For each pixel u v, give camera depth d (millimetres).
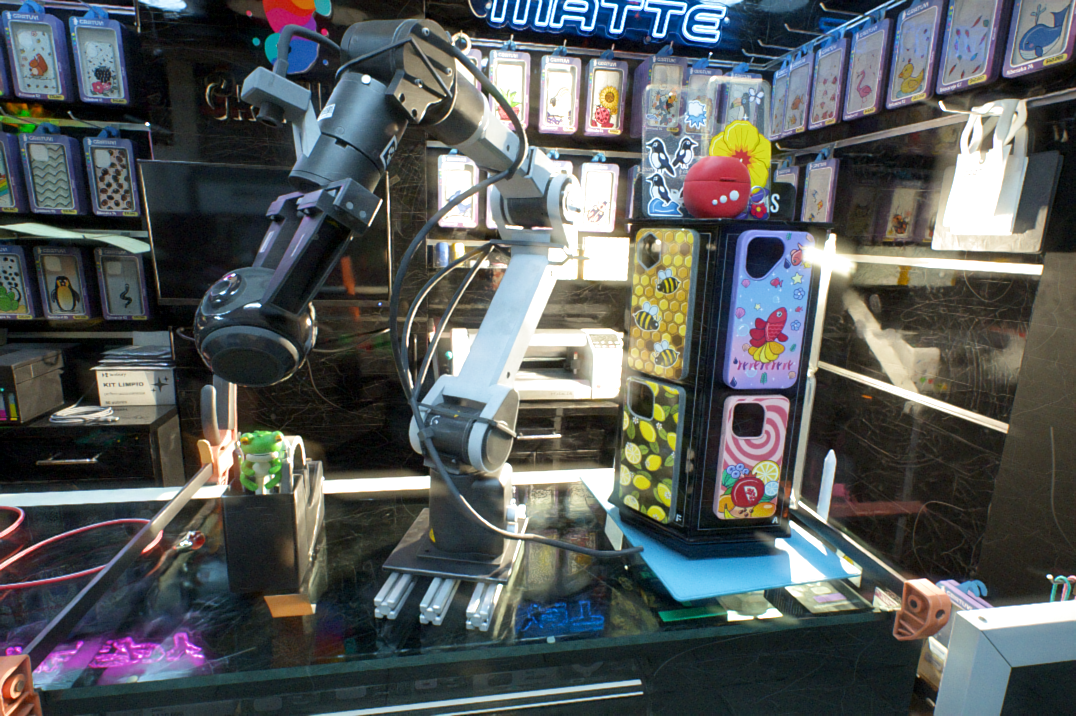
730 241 559
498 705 543
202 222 1363
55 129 1500
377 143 424
